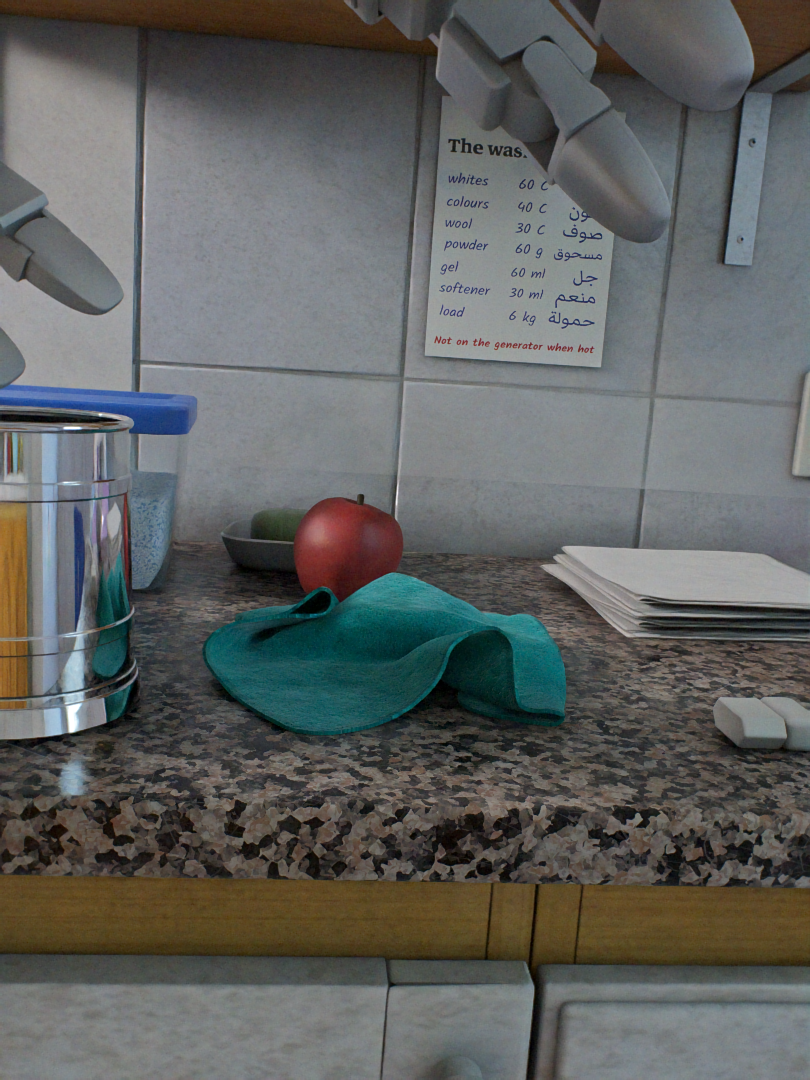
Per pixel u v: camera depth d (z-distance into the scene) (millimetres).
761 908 421
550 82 262
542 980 404
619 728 446
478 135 763
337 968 398
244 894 400
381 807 355
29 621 384
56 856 346
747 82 210
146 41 735
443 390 799
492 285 785
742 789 389
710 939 422
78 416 449
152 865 350
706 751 426
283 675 477
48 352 767
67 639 392
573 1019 398
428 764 393
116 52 733
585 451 818
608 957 419
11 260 376
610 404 813
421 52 740
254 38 740
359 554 604
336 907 404
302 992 386
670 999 406
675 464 827
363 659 511
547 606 661
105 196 750
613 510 829
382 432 801
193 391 783
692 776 398
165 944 401
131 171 749
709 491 834
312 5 654
